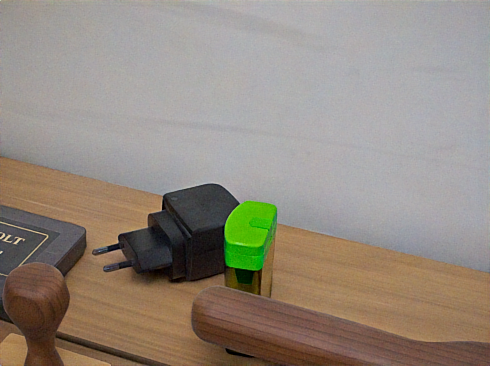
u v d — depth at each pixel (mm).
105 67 675
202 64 648
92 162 716
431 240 647
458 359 483
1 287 569
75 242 609
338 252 639
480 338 571
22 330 486
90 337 563
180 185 698
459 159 613
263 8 614
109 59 671
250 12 619
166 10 639
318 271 622
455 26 576
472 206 625
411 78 601
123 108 685
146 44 656
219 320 498
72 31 671
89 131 704
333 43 608
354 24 598
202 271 603
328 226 670
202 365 547
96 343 559
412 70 598
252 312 498
